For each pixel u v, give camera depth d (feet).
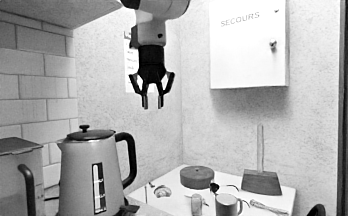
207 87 4.101
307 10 3.022
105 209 1.460
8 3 1.761
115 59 3.001
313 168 3.087
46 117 2.225
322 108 2.978
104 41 2.843
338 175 2.906
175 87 4.294
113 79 2.975
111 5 1.851
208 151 4.169
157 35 1.685
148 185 3.413
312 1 2.979
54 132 2.291
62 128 2.364
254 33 3.032
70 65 2.434
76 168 1.418
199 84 4.209
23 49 2.043
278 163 3.379
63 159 1.456
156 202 2.858
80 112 2.561
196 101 4.276
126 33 3.161
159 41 1.718
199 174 3.347
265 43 2.948
